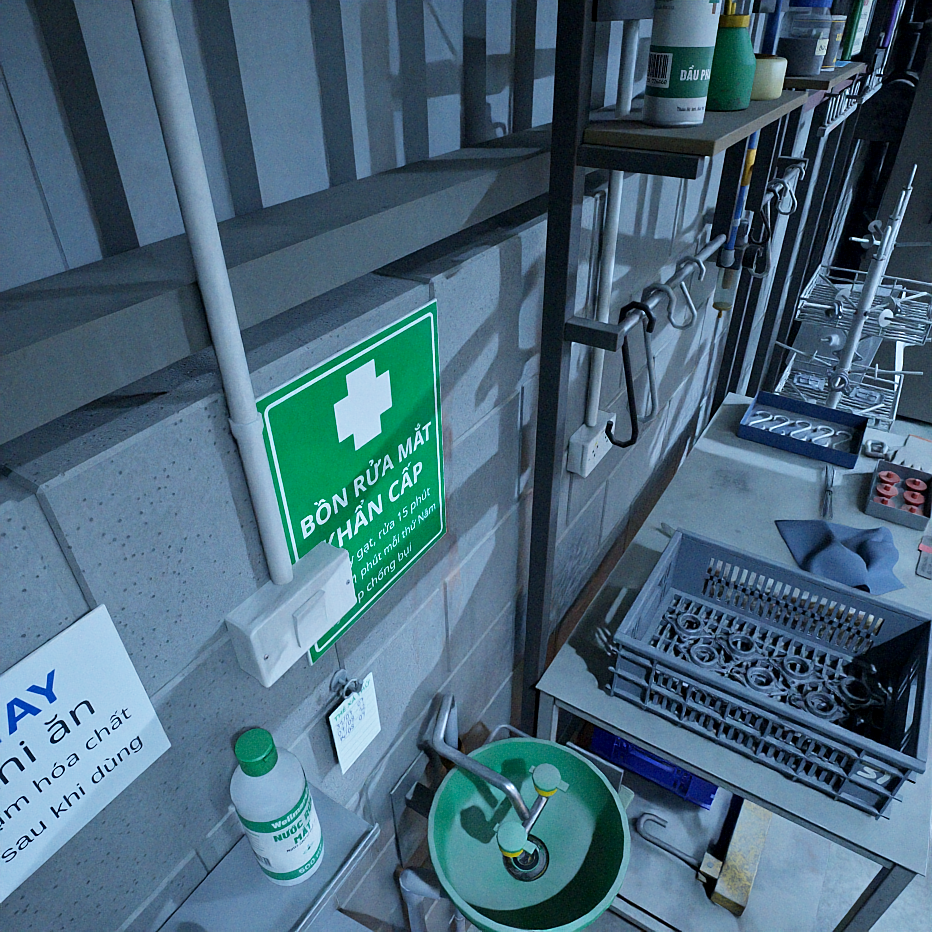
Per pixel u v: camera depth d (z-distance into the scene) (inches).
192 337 17.52
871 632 45.74
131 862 21.39
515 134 34.53
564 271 30.52
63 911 19.50
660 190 45.38
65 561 16.50
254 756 21.00
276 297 19.55
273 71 21.67
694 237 56.76
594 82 42.47
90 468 16.12
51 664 16.64
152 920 23.22
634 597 53.53
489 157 29.61
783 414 76.11
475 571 38.24
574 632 50.70
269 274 19.06
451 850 35.67
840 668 46.79
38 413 14.69
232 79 20.79
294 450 21.97
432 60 27.93
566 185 28.46
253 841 22.89
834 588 45.64
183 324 17.17
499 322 31.59
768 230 54.75
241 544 21.38
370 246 22.33
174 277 17.36
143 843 21.61
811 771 39.43
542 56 35.21
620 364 49.87
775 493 64.30
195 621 20.67
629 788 66.21
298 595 22.57
